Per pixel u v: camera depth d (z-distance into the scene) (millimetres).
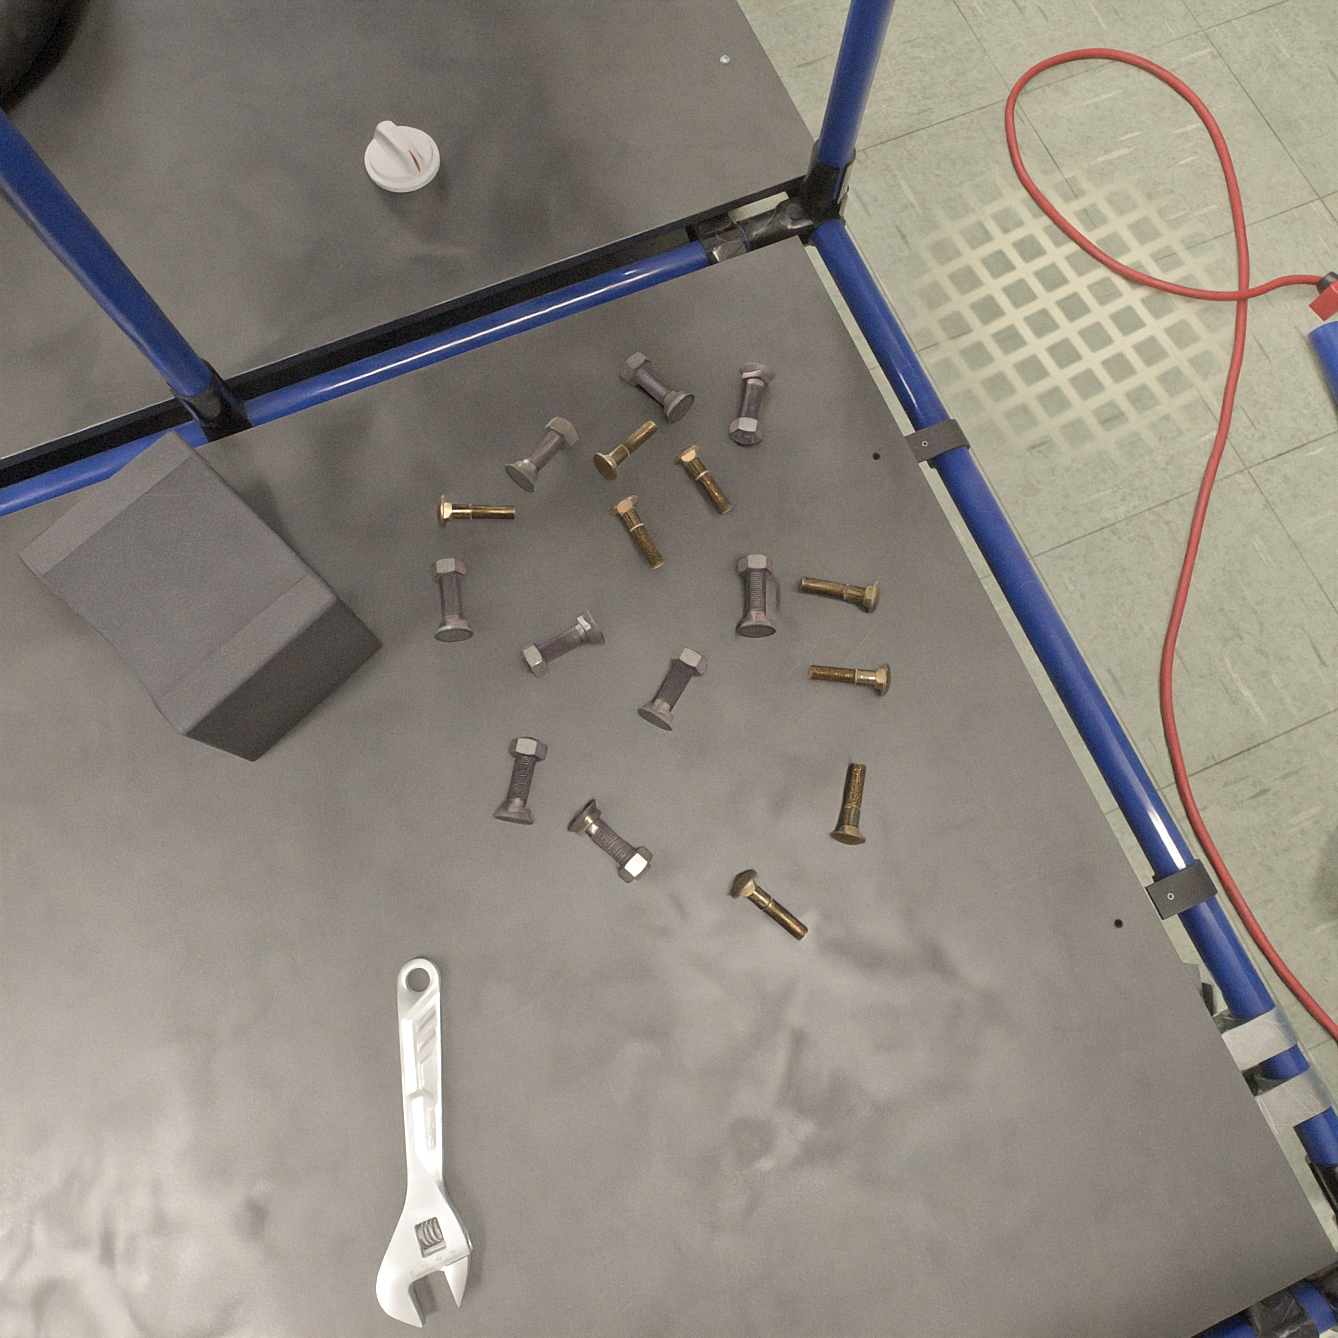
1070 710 707
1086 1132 611
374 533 702
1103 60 1012
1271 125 995
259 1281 582
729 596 695
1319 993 783
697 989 628
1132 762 687
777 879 646
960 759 669
